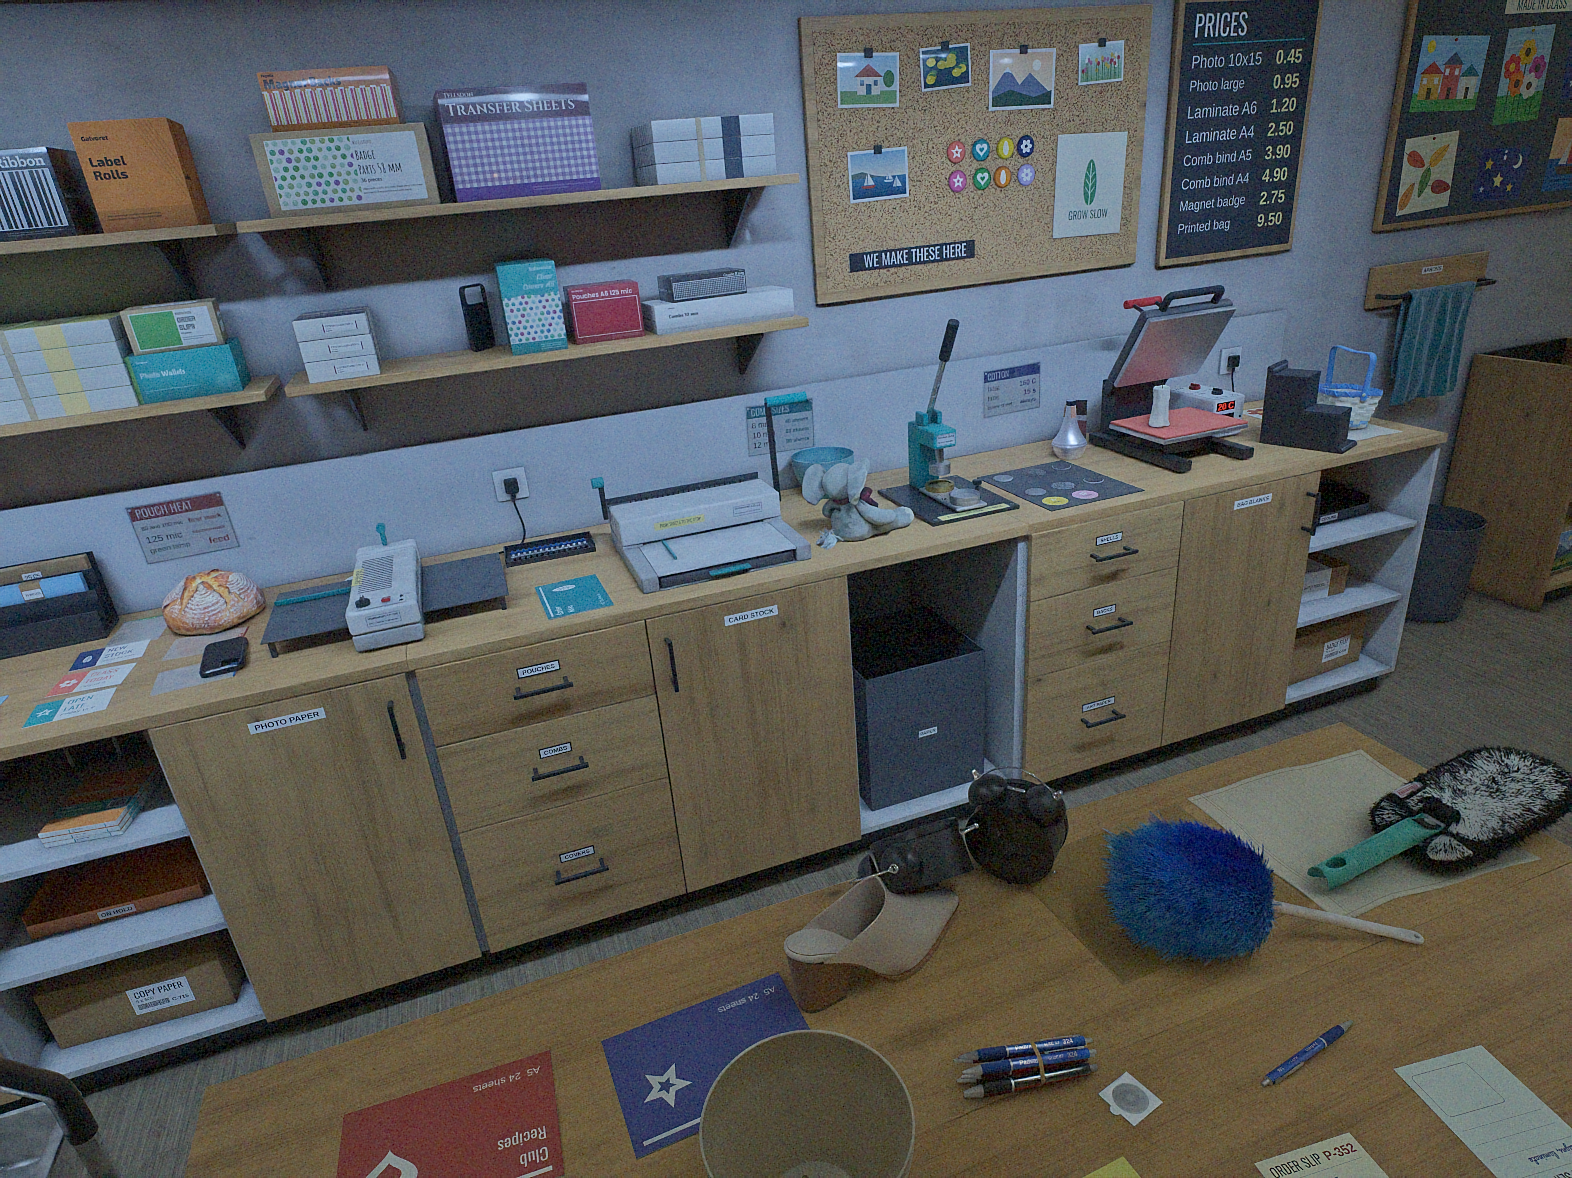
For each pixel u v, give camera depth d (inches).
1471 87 123.11
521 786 83.61
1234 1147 33.55
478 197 80.87
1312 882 45.08
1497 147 128.23
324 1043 85.22
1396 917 42.70
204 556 91.22
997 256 108.48
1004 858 45.90
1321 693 121.63
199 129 79.96
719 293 92.76
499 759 81.95
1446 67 120.64
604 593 85.24
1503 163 129.55
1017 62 101.17
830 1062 34.21
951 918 44.30
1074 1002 39.87
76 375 75.55
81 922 80.55
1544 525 136.78
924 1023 39.52
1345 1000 38.84
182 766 72.91
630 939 94.00
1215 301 103.86
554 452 99.24
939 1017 39.73
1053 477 105.44
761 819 94.14
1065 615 98.38
